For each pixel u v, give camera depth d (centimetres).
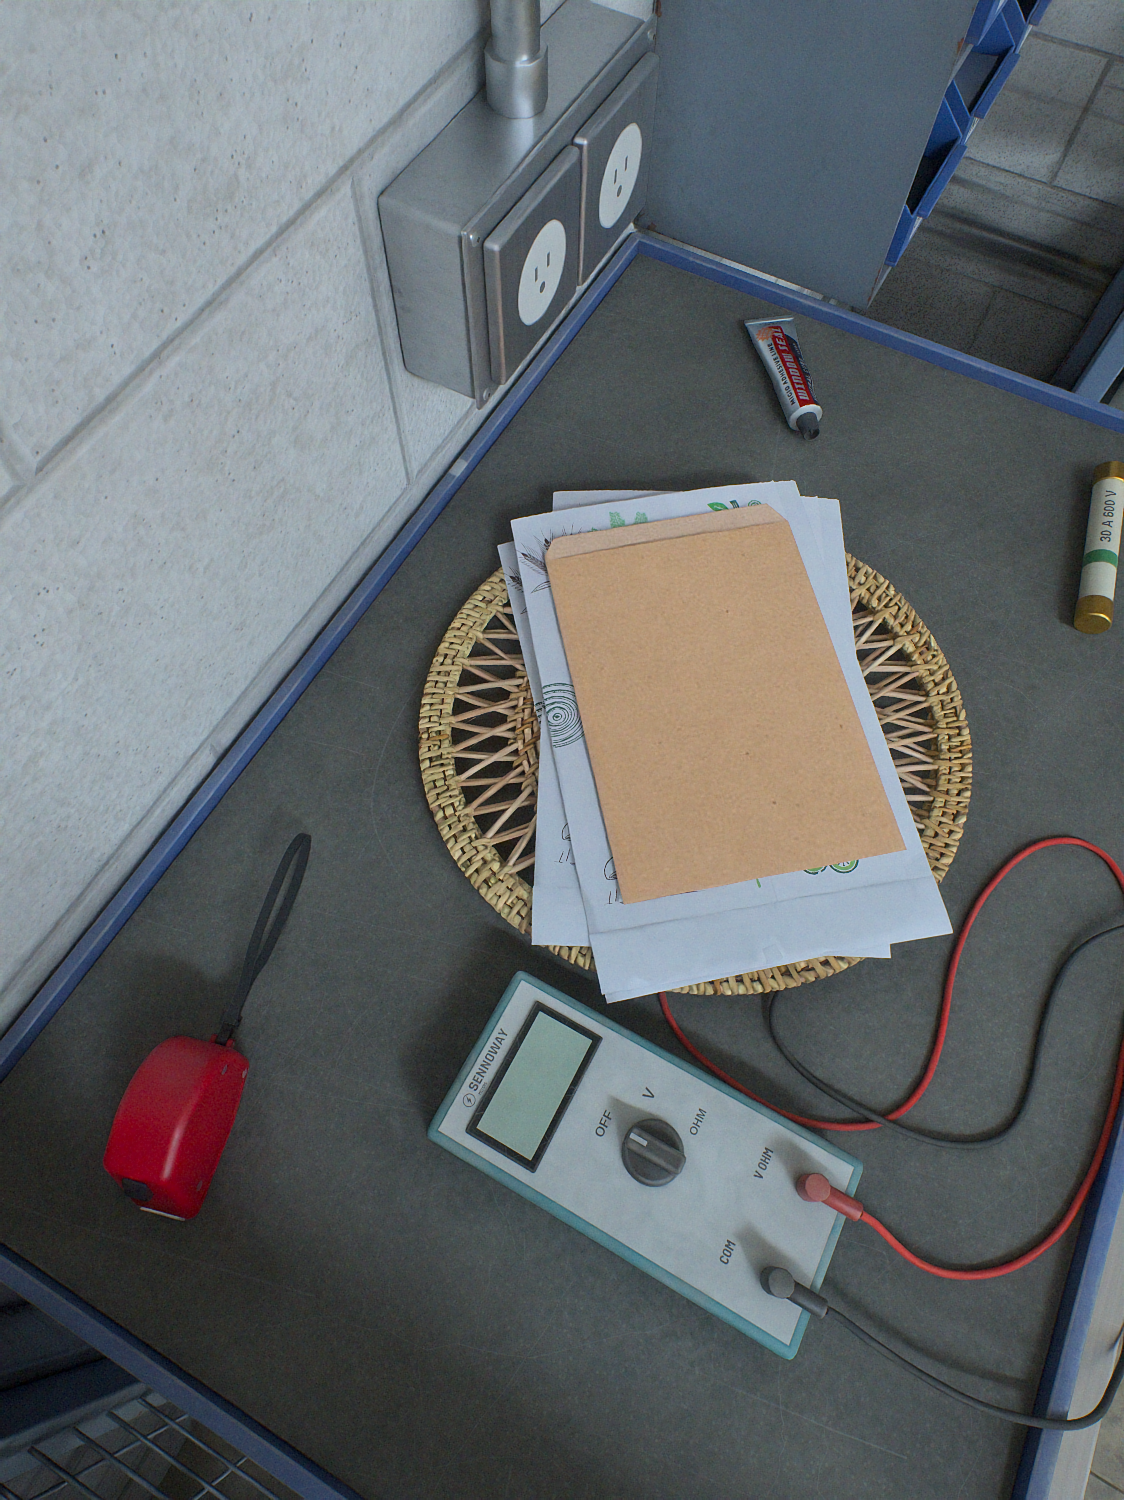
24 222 30.1
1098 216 170.0
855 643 57.3
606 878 49.5
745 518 58.7
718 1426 42.0
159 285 35.9
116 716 44.8
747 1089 47.7
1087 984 50.6
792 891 49.1
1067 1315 43.6
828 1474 41.4
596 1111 44.0
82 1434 56.6
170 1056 42.7
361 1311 43.6
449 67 45.7
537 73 46.0
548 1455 41.4
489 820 54.0
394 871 52.6
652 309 72.0
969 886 52.8
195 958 50.3
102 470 37.4
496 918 51.5
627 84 50.3
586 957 48.2
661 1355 43.1
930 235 186.3
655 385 68.7
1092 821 54.6
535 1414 42.0
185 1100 41.2
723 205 69.7
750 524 58.5
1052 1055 49.0
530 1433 41.7
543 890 49.4
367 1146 46.5
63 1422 55.0
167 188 34.3
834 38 57.9
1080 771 56.0
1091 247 174.5
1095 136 160.9
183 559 44.0
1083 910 52.4
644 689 53.6
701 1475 41.2
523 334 51.4
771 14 58.5
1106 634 60.1
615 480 64.8
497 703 56.2
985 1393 42.7
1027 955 51.2
